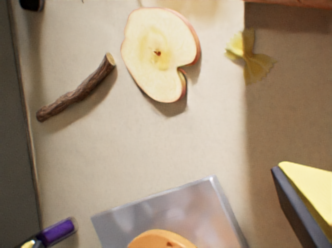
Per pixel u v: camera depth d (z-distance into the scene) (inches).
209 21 9.61
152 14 10.45
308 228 2.15
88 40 13.05
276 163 9.33
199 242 11.27
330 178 2.34
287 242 9.67
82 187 15.69
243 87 9.42
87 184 15.38
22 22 15.70
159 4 10.47
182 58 10.13
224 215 10.36
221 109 10.03
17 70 63.93
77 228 16.82
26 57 16.17
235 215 10.60
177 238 11.56
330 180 2.31
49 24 14.41
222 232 10.56
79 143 15.02
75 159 15.52
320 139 8.44
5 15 60.94
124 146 13.16
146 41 10.85
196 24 9.90
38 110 15.54
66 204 16.96
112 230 14.24
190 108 10.74
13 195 67.35
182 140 11.25
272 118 9.10
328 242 2.00
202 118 10.54
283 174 2.73
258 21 8.73
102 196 14.86
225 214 10.32
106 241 14.71
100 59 12.86
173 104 11.13
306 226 2.17
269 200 9.73
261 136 9.43
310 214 2.25
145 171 12.74
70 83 14.41
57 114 15.59
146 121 12.09
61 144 15.97
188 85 10.58
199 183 10.69
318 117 8.35
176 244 11.42
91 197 15.42
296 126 8.74
